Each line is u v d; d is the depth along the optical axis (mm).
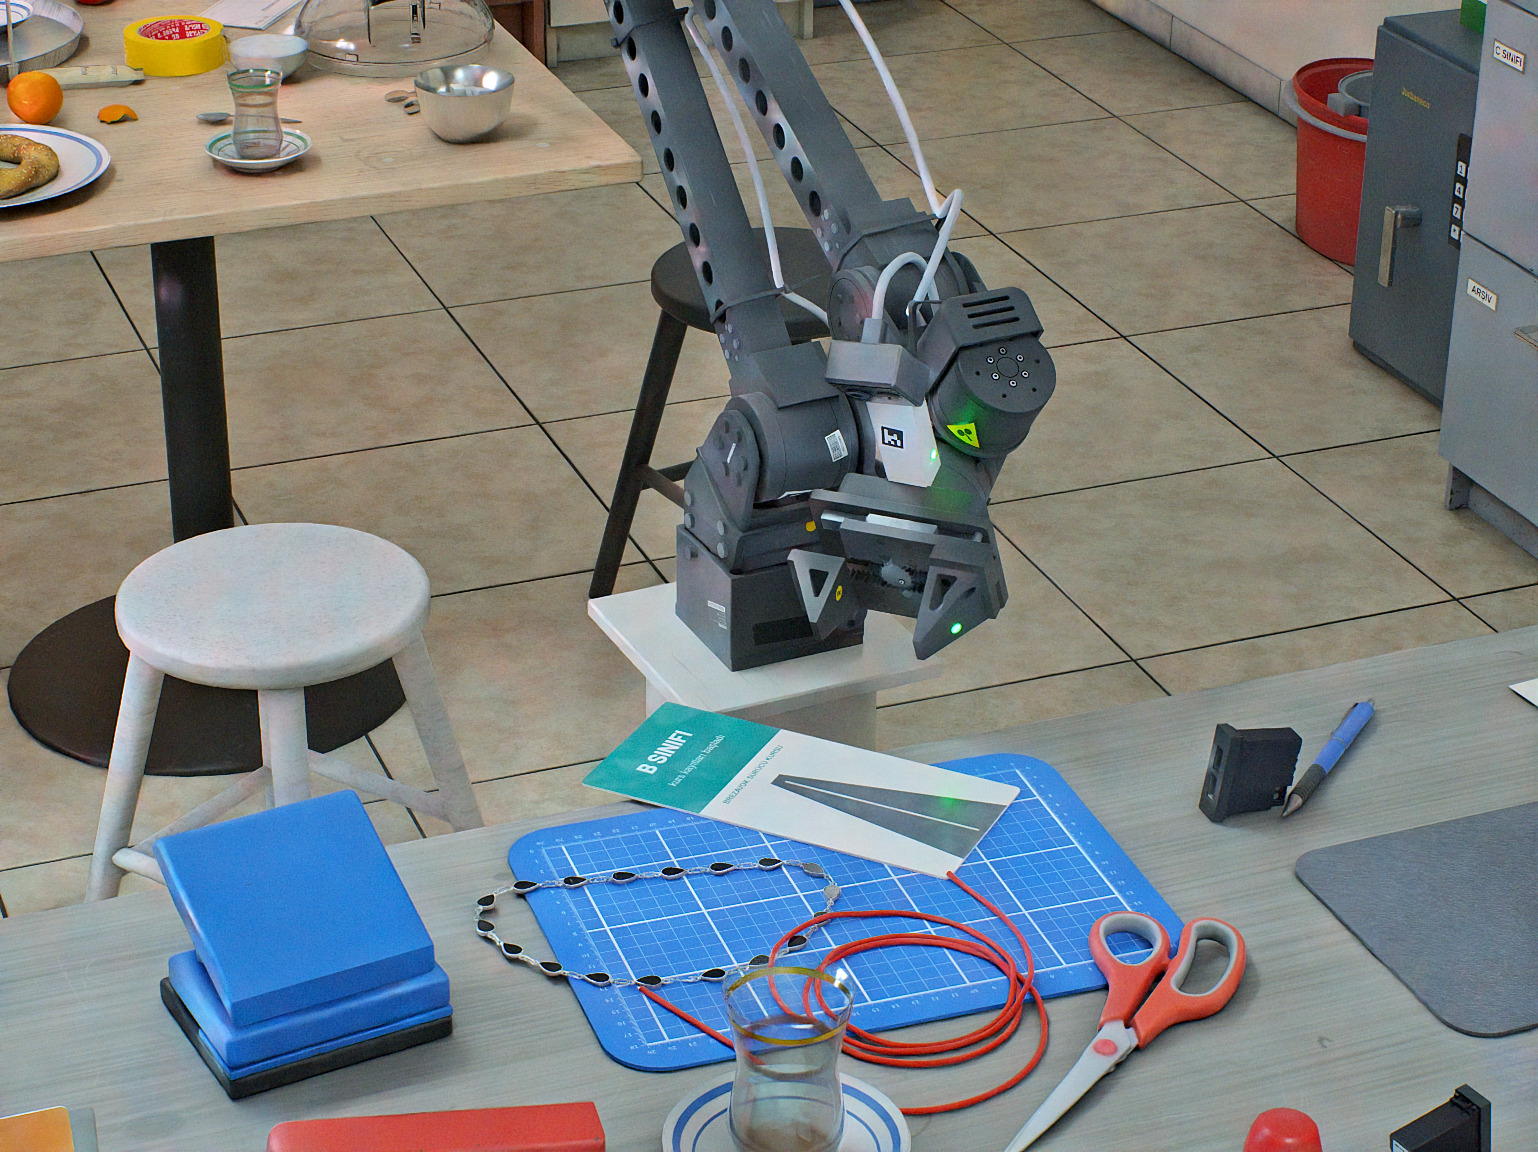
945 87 5773
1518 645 1856
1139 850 1652
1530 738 1759
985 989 1533
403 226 5121
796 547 2064
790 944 1561
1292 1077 1476
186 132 3333
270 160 3193
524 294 4866
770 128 1931
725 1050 1486
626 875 1616
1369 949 1570
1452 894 1612
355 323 4759
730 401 2024
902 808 1678
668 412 4480
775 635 2078
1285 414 4496
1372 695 1801
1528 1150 1428
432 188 3198
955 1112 1450
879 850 1641
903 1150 1391
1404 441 4418
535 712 3717
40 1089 1458
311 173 3224
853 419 2014
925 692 3769
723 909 1593
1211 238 5109
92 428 4414
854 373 1709
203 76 3499
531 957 1559
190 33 3569
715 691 2050
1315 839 1663
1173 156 5455
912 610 1797
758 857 1637
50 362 4623
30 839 3456
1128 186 5319
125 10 3715
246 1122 1438
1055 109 5670
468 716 3707
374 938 1473
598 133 3340
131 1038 1494
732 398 2020
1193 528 4167
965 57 5931
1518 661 1839
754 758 1723
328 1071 1471
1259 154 5470
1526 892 1614
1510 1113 1452
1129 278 4950
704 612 2097
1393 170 4507
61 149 3246
